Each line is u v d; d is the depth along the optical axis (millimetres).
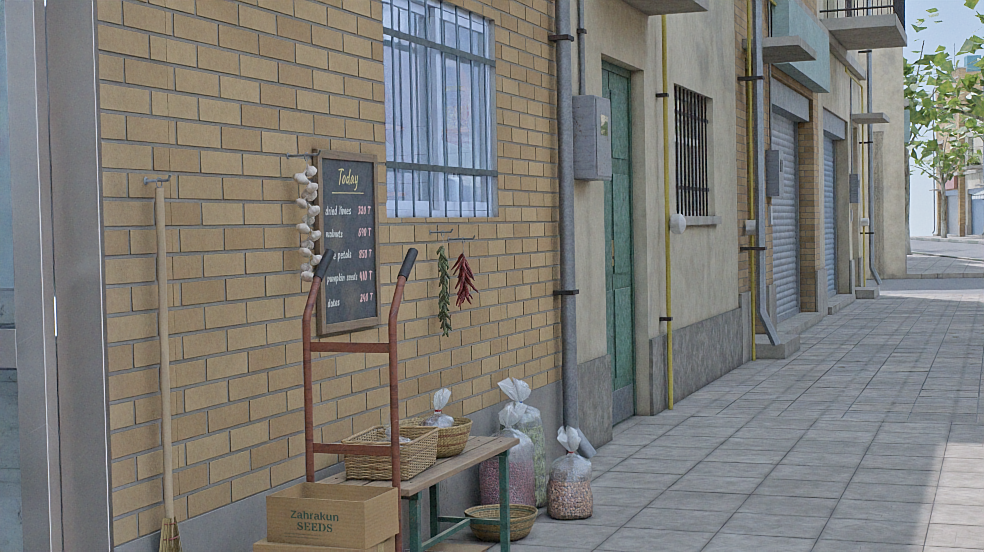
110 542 3430
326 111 4556
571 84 6831
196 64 3824
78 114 3407
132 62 3536
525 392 6457
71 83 3411
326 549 3678
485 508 5552
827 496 6079
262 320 4151
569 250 6836
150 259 3602
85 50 3392
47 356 3427
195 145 3810
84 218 3413
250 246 4088
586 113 7141
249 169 4084
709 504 5967
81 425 3442
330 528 3682
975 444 7381
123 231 3492
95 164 3395
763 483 6415
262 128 4165
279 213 4254
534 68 6611
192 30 3801
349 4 4725
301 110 4399
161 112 3657
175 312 3711
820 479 6483
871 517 5637
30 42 3394
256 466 4110
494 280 6064
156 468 3622
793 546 5165
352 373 4731
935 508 5781
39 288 3414
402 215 5197
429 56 5551
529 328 6513
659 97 8975
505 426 5725
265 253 4169
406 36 5183
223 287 3944
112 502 3440
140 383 3557
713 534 5390
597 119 7158
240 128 4044
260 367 4135
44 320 3417
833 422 8289
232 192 3992
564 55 6802
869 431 7913
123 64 3504
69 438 3457
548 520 5712
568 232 6832
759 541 5256
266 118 4184
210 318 3876
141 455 3560
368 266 4816
